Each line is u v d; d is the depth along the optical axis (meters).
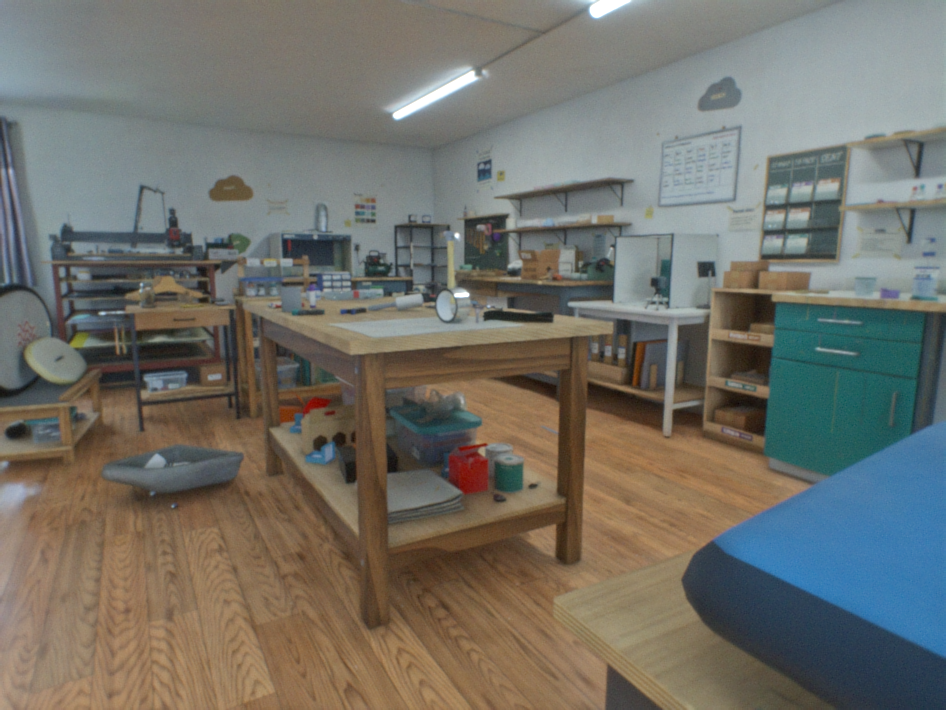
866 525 0.360
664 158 4.194
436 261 7.425
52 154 5.407
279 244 5.983
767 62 3.493
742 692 0.369
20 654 1.617
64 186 5.483
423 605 1.839
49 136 5.378
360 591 1.756
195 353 5.235
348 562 2.098
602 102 4.689
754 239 3.652
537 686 1.493
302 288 4.434
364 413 1.614
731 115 3.722
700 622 0.440
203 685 1.497
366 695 1.462
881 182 3.023
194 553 2.163
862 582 0.297
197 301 6.176
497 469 2.094
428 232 7.379
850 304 2.576
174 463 2.719
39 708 1.424
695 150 3.964
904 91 2.906
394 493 2.009
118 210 5.718
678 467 3.058
